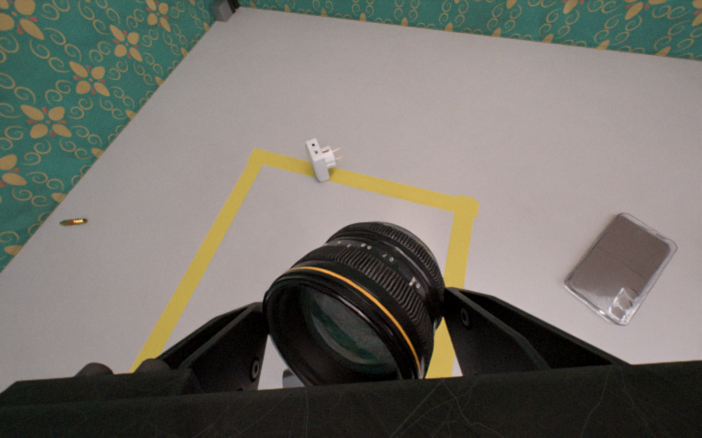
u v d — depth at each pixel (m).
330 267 0.073
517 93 0.500
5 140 0.389
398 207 0.417
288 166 0.467
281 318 0.092
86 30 0.444
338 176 0.450
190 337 0.071
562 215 0.391
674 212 0.380
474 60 0.548
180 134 0.521
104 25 0.465
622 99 0.475
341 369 0.096
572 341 0.059
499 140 0.457
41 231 0.449
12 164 0.403
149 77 0.563
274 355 0.341
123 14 0.488
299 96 0.542
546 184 0.415
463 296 0.077
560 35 0.535
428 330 0.073
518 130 0.463
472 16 0.554
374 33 0.612
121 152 0.513
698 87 0.473
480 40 0.573
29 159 0.419
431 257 0.092
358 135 0.486
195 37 0.642
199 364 0.054
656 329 0.321
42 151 0.431
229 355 0.066
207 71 0.599
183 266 0.402
